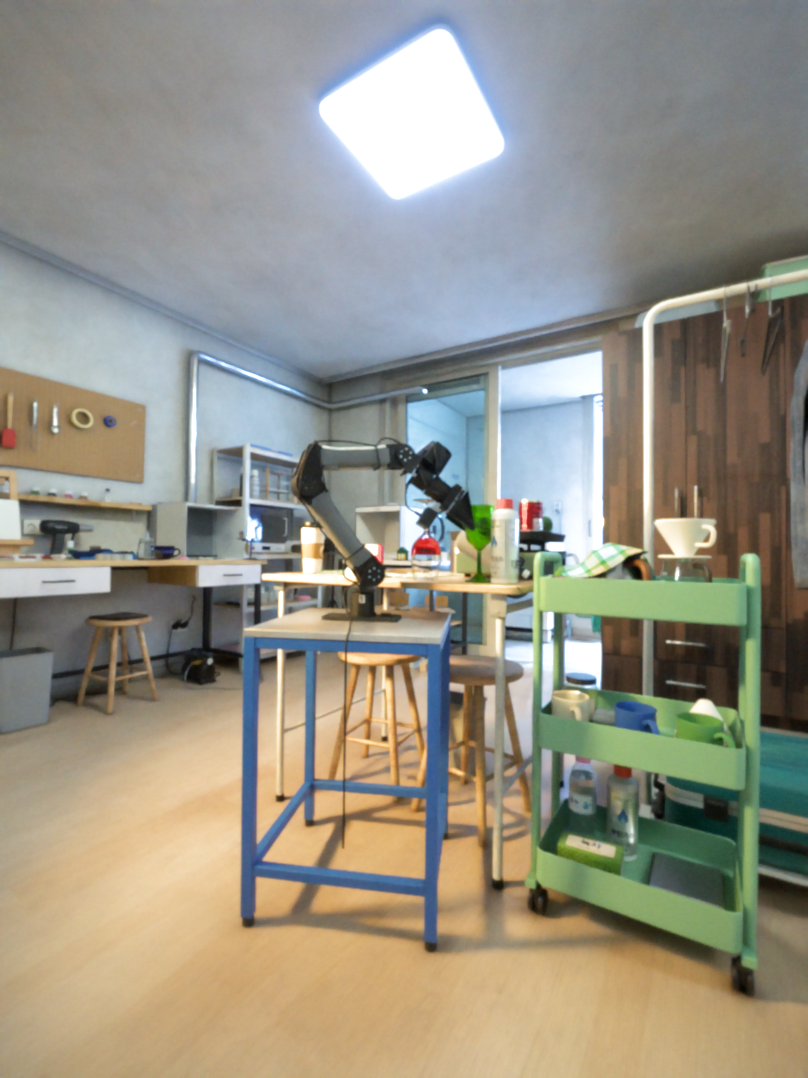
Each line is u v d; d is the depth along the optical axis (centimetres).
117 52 143.7
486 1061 72.9
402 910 104.9
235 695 261.5
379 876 96.7
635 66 146.5
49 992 82.8
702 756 86.1
